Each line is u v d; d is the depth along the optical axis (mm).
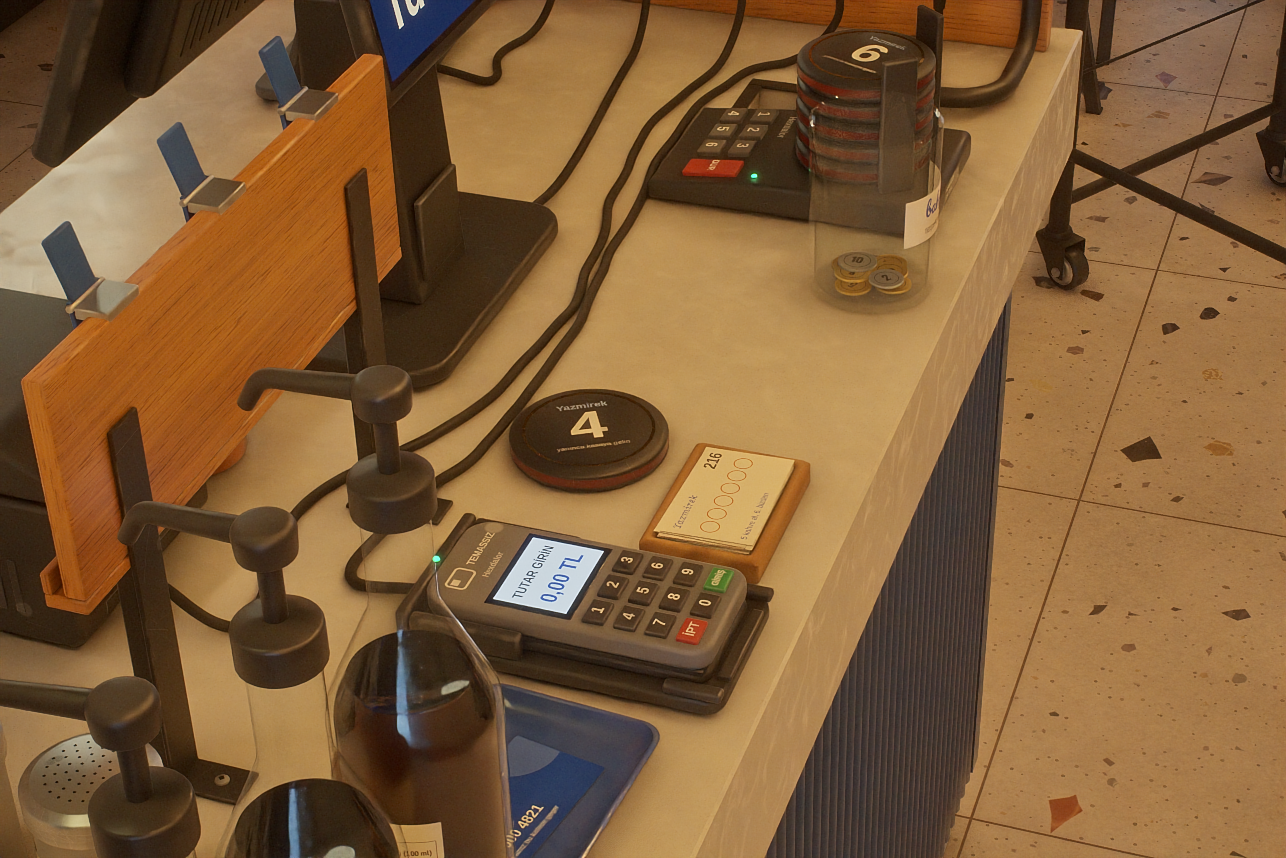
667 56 1904
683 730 1217
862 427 1448
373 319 1319
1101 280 3358
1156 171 3631
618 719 1203
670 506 1353
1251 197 3555
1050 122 1845
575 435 1419
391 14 1361
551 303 1581
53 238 1047
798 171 1672
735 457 1392
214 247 1133
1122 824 2432
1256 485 2930
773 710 1252
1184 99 3838
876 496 1425
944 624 2021
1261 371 3148
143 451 1094
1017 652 2668
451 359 1496
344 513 1384
